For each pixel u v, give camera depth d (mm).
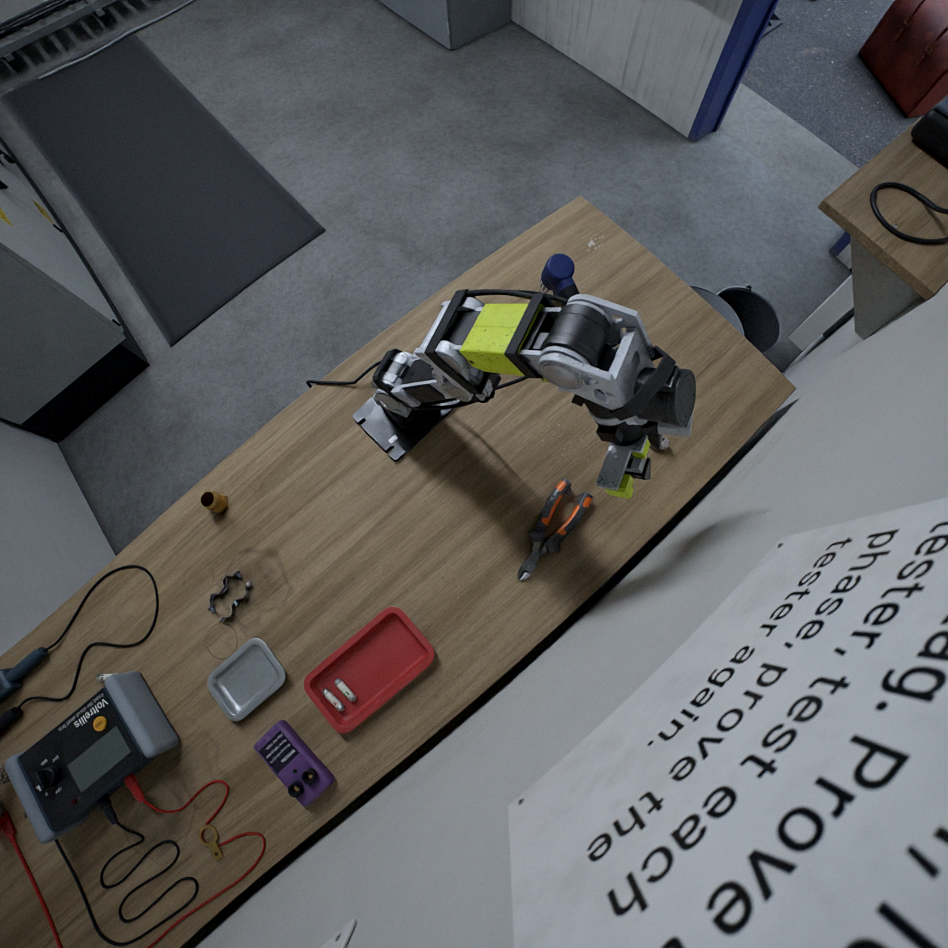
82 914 675
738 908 118
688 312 938
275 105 2295
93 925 669
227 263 2019
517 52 2376
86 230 2107
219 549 828
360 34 2440
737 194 2104
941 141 651
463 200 2087
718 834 149
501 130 2207
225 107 2304
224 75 2373
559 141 2185
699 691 256
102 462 1795
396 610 778
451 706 763
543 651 818
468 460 864
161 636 788
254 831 709
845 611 203
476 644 787
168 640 787
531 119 2228
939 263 625
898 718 131
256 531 835
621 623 563
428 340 532
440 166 2145
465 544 828
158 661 777
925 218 646
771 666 217
